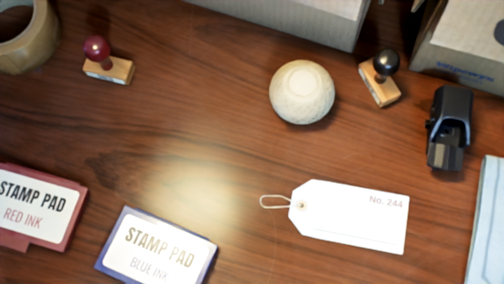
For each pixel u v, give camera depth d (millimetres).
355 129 637
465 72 620
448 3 498
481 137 631
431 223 603
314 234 600
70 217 598
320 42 666
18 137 643
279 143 634
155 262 582
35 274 595
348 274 588
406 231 601
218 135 638
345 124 639
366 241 597
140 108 651
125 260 583
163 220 596
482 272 569
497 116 638
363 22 678
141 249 586
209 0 666
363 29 675
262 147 633
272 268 592
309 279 588
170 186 621
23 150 638
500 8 484
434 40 540
